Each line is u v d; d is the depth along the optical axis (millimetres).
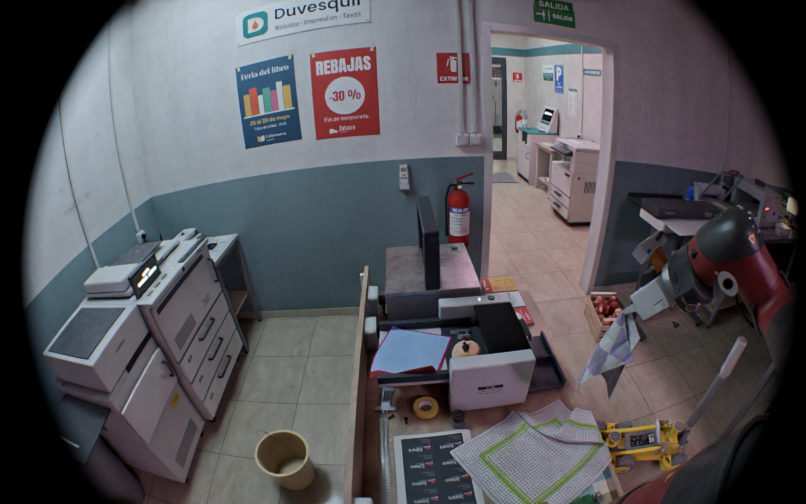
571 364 2220
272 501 1439
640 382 1961
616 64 1909
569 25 1791
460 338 1027
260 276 2655
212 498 1385
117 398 1048
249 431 1845
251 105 2001
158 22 1536
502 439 882
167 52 1687
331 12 1732
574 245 3719
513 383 925
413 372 946
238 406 2014
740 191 2275
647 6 1619
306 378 2263
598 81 3698
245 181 2266
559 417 918
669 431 1375
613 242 2656
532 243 3799
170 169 2149
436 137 2207
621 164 2314
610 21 1740
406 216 2476
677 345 2184
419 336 1107
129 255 1650
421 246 1425
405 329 1142
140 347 1306
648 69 1906
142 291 1401
